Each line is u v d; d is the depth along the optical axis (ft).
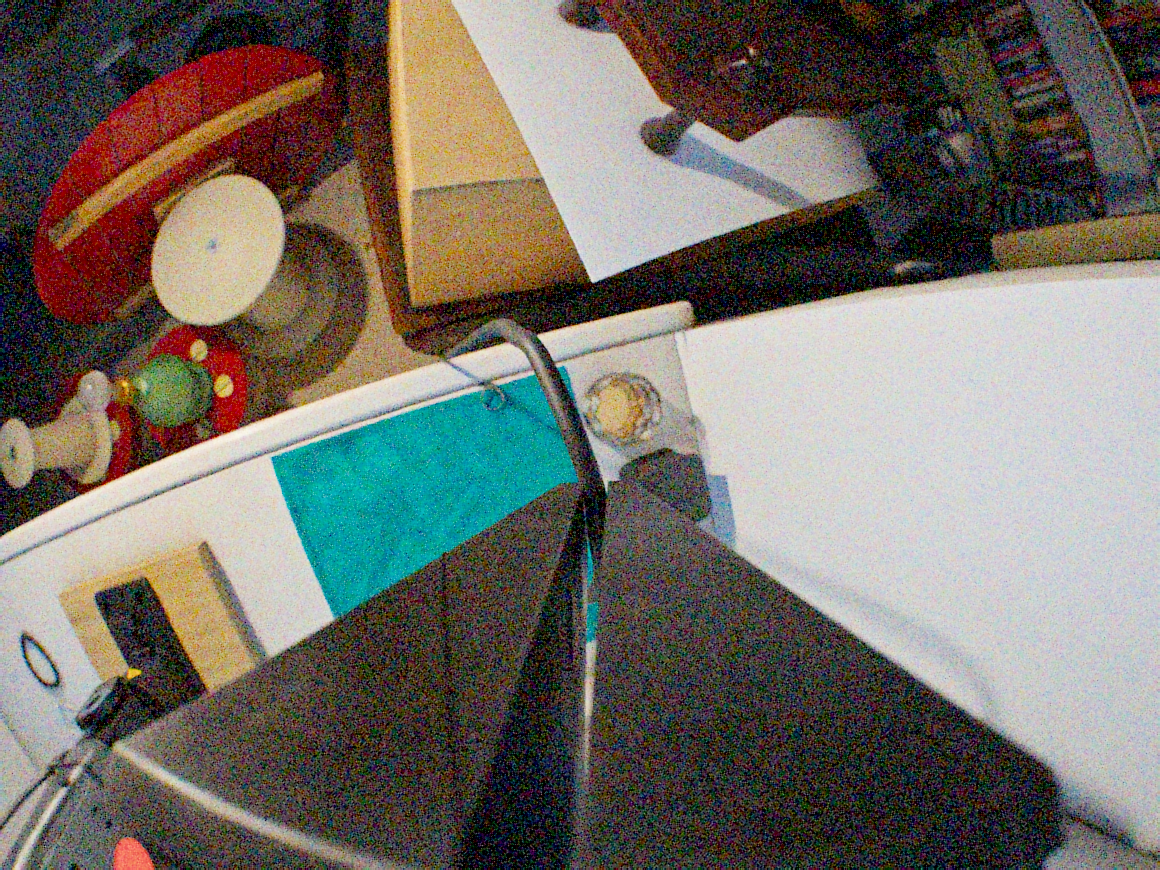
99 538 0.868
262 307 2.759
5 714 0.602
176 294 1.953
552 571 0.167
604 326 1.336
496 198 1.150
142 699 0.718
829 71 0.909
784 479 1.135
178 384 2.037
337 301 3.558
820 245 3.443
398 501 1.189
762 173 1.281
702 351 1.308
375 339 3.728
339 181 3.430
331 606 1.145
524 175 1.053
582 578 0.280
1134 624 0.317
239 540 1.045
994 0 0.536
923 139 2.235
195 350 2.438
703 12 0.770
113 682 0.623
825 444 0.963
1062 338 0.409
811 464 1.025
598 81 1.076
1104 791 0.289
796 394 1.007
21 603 0.715
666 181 1.174
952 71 2.961
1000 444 0.557
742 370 1.167
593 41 1.055
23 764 0.578
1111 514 0.370
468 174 1.007
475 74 0.972
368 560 1.173
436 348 3.914
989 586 0.612
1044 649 0.492
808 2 0.876
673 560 0.169
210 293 2.036
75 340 2.611
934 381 0.656
